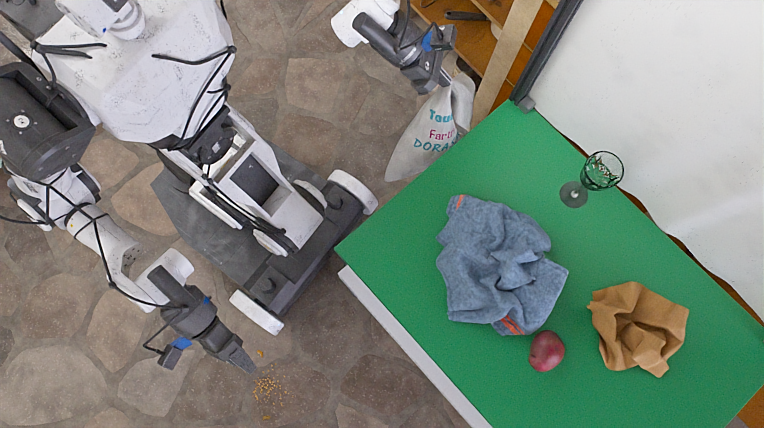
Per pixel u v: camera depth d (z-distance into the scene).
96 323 1.940
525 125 1.355
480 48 1.855
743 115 0.915
